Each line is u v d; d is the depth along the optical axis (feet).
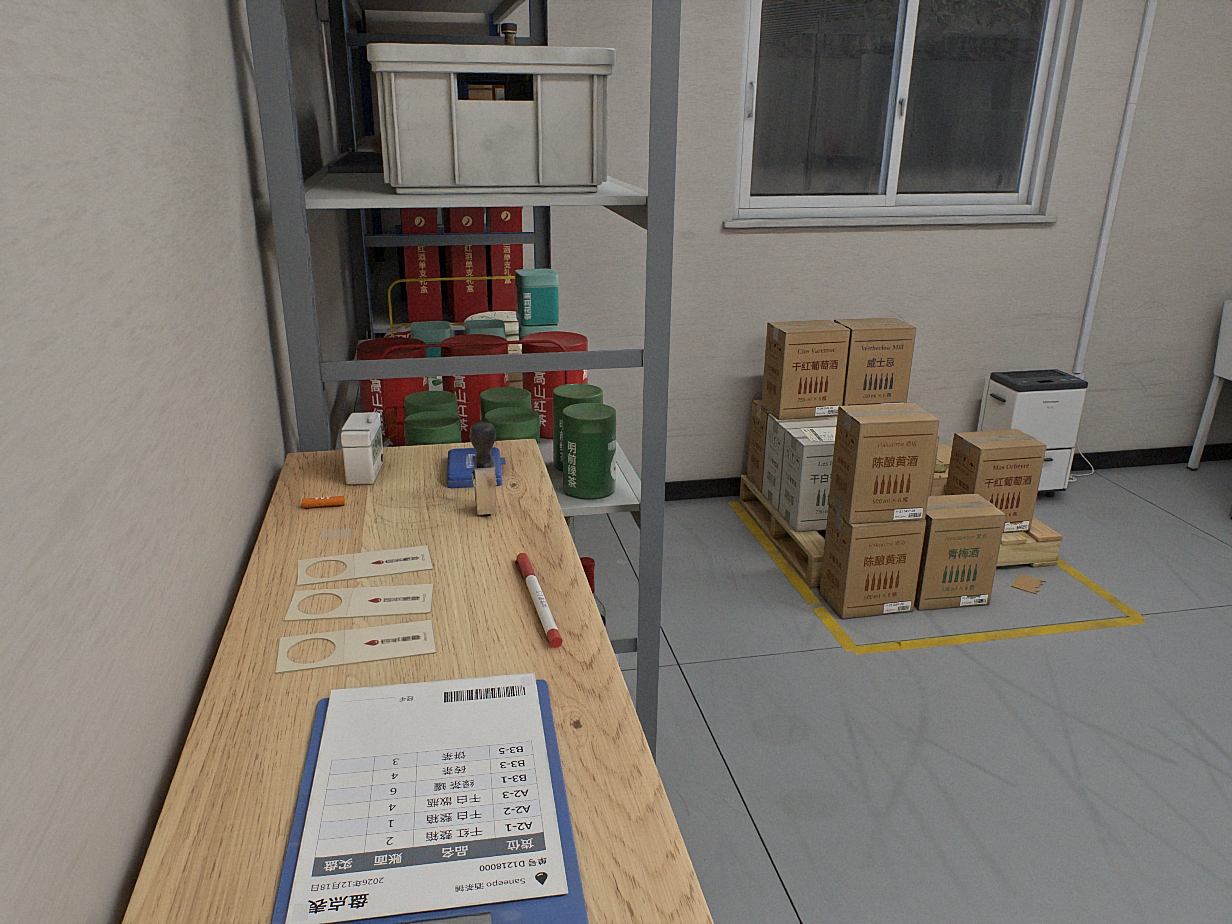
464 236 7.512
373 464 3.414
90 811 1.609
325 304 5.968
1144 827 7.358
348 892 1.642
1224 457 15.033
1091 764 8.059
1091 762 8.084
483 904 1.621
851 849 7.116
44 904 1.410
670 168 3.784
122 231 1.987
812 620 10.274
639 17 10.961
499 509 3.219
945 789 7.750
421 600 2.620
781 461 11.756
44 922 1.406
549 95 3.844
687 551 11.834
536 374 5.203
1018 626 10.190
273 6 3.305
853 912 6.561
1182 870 6.946
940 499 10.568
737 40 11.270
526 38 7.070
